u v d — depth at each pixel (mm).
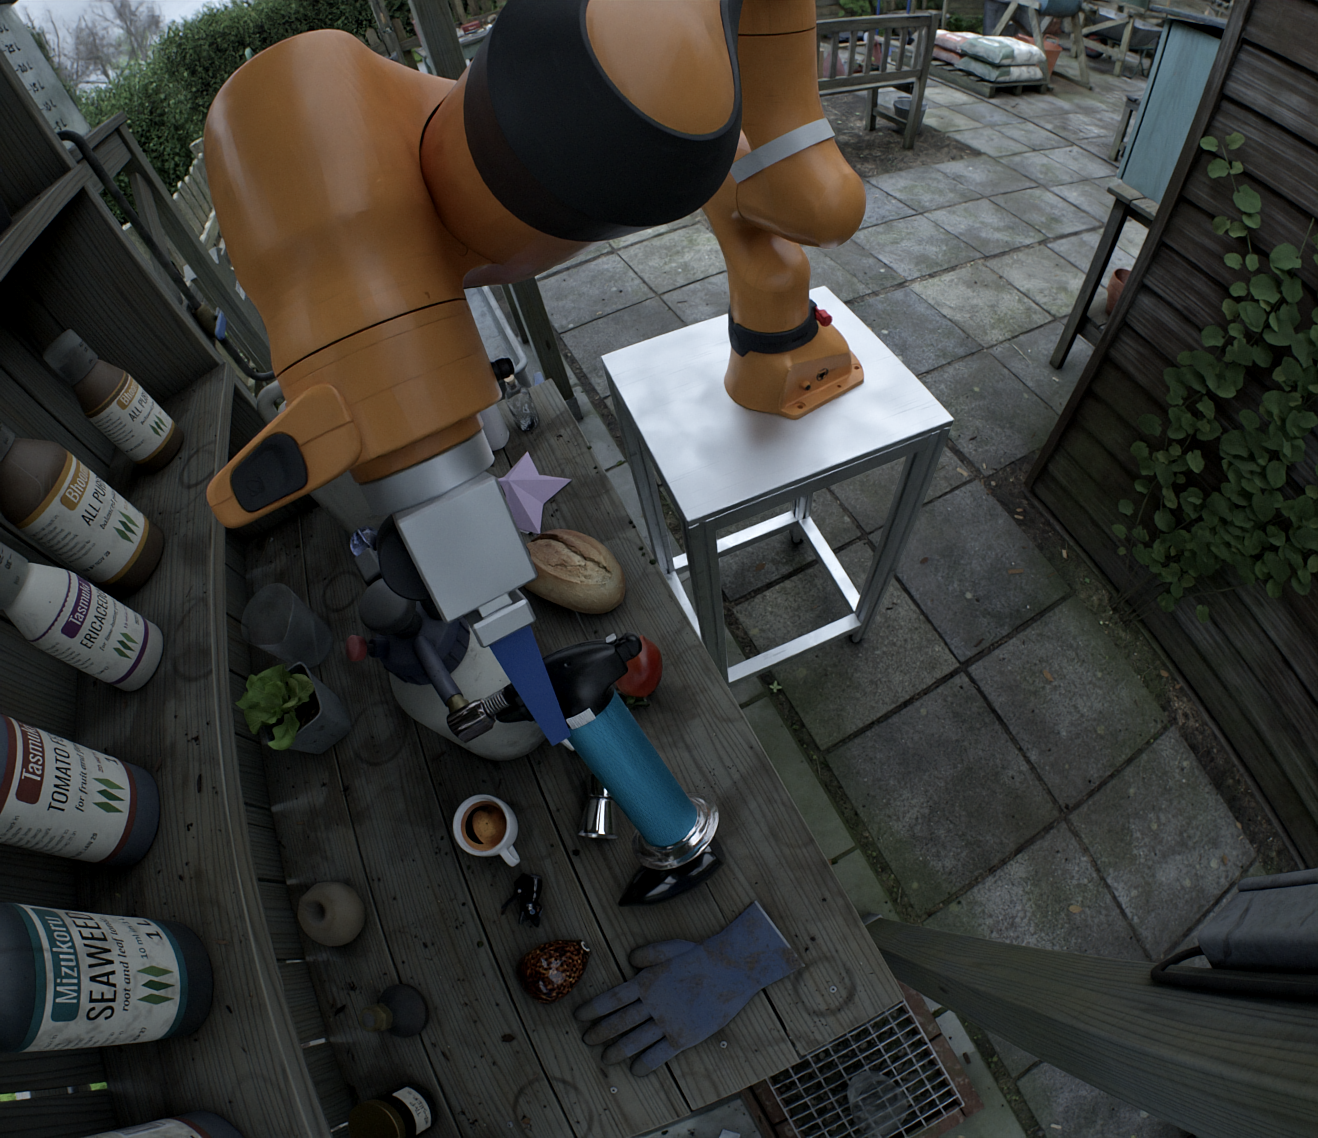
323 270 180
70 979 193
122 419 496
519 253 224
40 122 327
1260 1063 143
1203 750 1266
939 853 1283
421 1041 518
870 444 829
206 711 401
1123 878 1158
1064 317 2155
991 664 1495
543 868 606
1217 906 1057
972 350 2089
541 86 140
